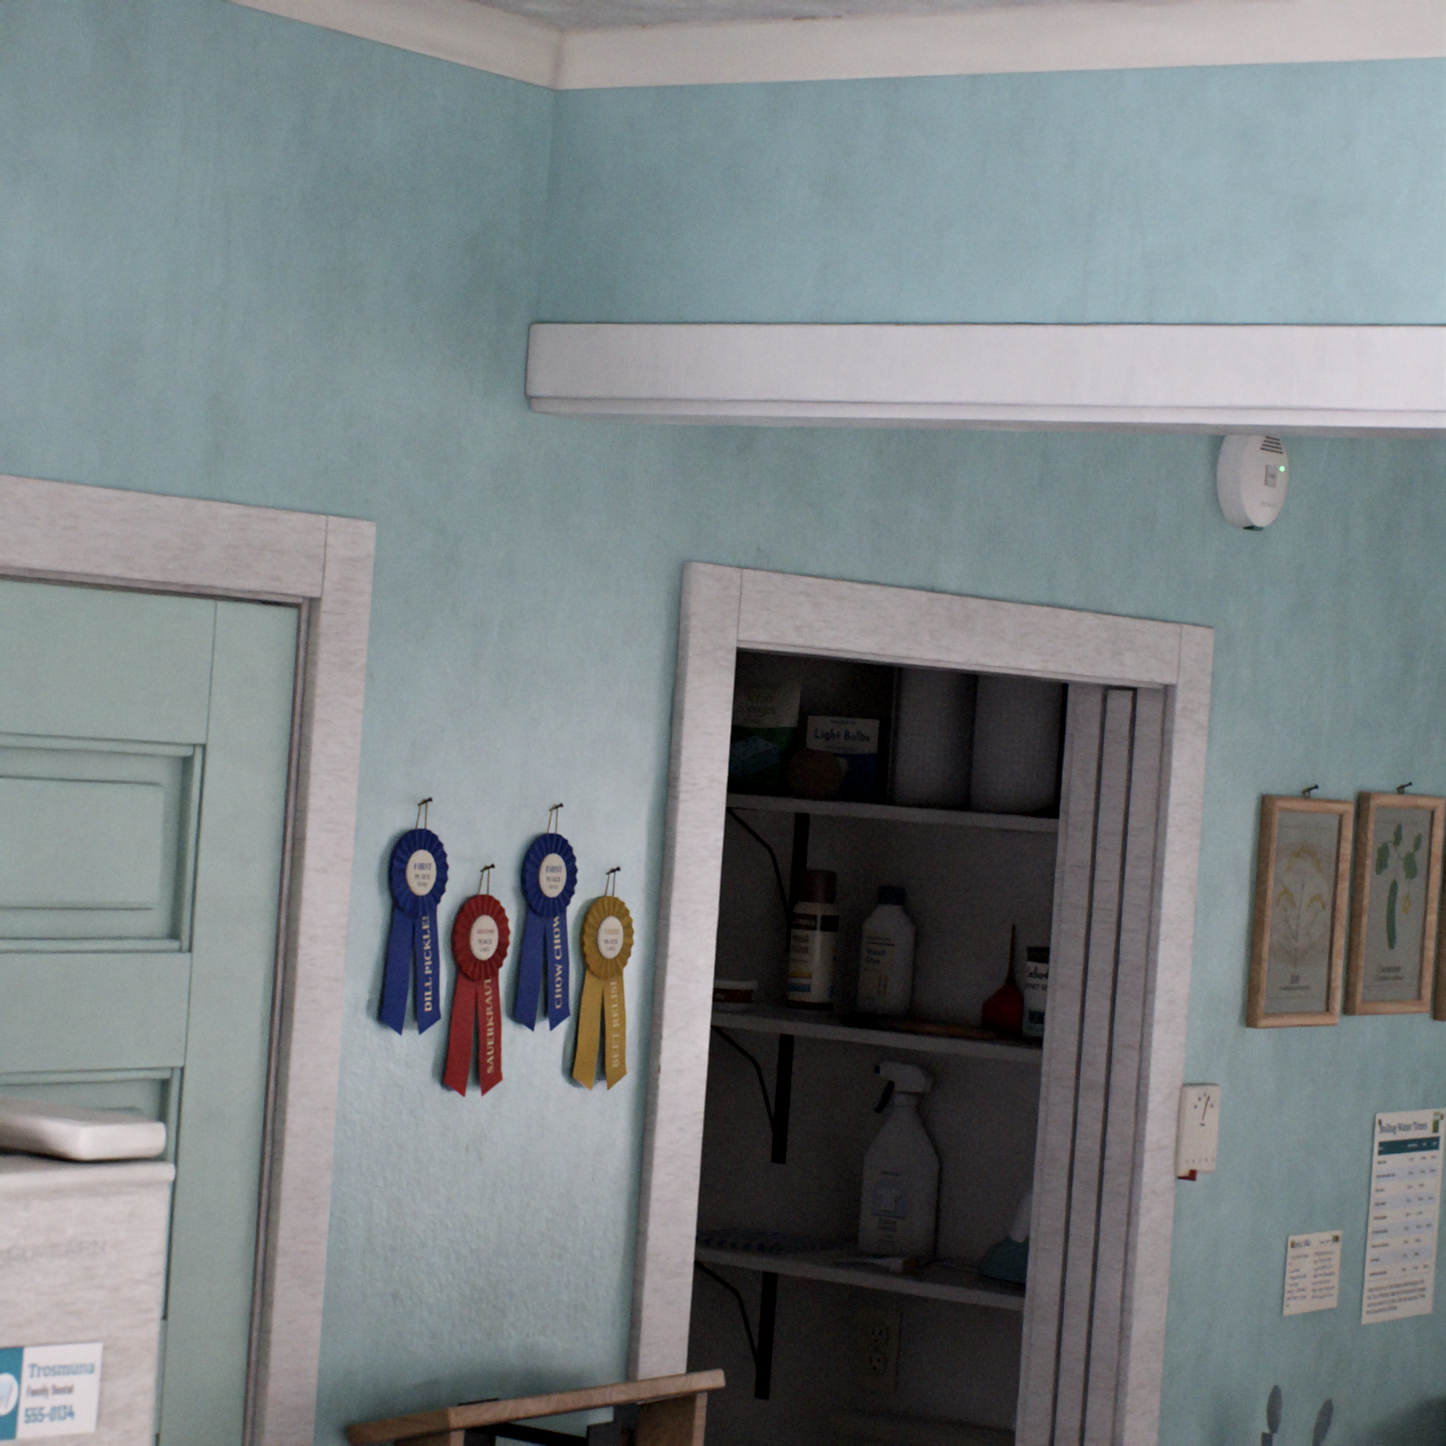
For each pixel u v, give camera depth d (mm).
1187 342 3586
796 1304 5979
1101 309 3654
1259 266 3567
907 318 3768
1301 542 5308
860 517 4480
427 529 3889
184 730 3639
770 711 5880
